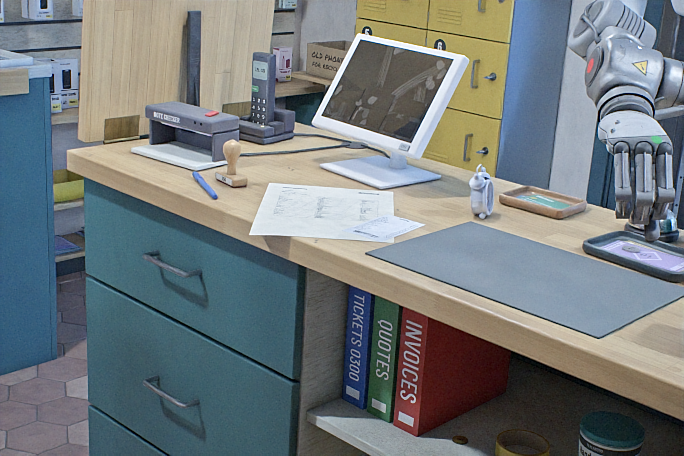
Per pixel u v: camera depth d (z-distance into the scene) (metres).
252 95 2.112
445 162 3.816
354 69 1.941
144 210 1.856
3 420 2.879
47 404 2.981
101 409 2.094
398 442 1.607
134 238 1.895
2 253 3.028
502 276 1.428
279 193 1.757
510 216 1.713
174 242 1.809
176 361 1.873
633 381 1.180
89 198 1.979
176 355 1.869
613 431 1.493
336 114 1.924
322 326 1.662
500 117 3.614
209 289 1.762
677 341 1.256
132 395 2.000
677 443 1.657
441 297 1.361
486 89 3.627
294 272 1.600
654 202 1.130
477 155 3.707
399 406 1.639
